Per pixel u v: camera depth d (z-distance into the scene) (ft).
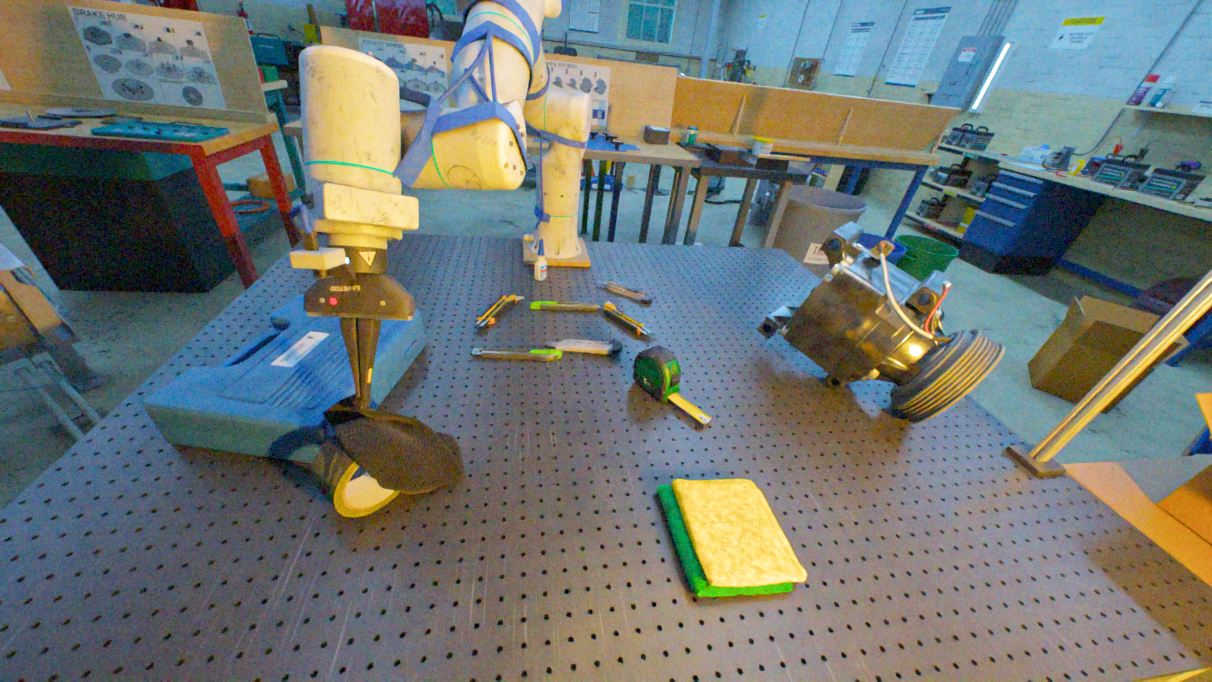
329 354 2.258
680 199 7.329
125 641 1.384
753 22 29.729
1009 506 2.219
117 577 1.533
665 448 2.306
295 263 1.400
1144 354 2.044
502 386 2.586
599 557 1.772
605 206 14.239
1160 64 10.710
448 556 1.712
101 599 1.473
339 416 1.892
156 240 6.941
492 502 1.931
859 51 20.283
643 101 8.093
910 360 2.489
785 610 1.673
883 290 2.486
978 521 2.120
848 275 2.478
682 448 2.319
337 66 1.442
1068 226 11.957
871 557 1.899
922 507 2.156
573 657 1.472
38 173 6.184
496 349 2.834
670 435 2.390
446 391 2.500
